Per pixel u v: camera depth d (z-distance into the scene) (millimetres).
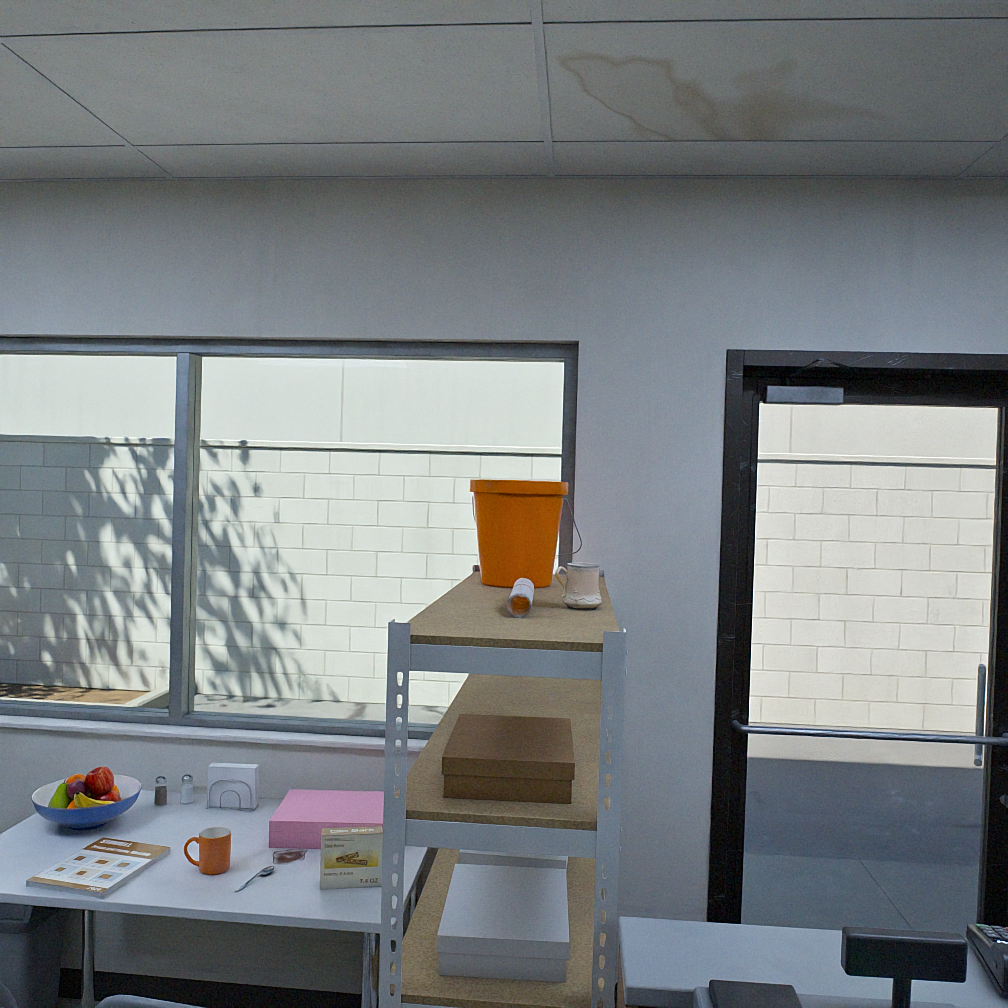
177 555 2856
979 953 1267
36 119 2335
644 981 1197
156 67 2027
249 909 1996
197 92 2153
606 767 1435
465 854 1887
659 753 2667
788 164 2510
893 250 2587
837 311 2603
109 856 2217
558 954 1520
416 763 1721
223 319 2771
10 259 2832
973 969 1246
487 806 1497
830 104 2117
